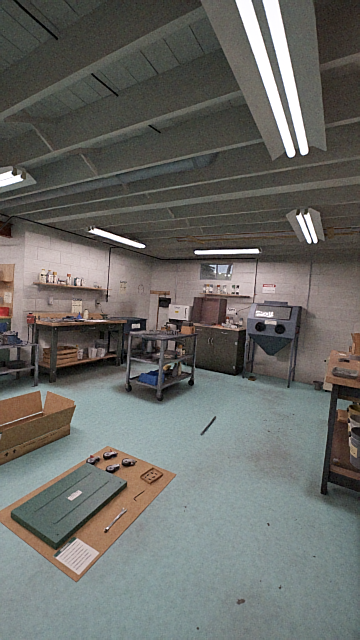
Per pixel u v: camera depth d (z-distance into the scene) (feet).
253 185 7.631
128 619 3.731
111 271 18.534
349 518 5.899
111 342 19.174
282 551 4.982
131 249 18.899
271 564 4.710
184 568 4.532
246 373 18.004
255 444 8.841
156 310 22.240
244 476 7.136
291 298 17.055
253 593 4.202
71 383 13.441
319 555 4.945
